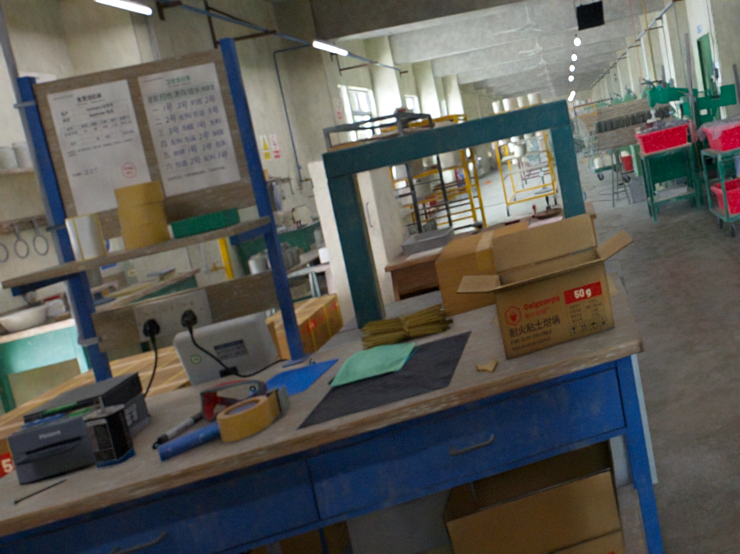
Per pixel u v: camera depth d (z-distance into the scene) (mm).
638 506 2168
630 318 1748
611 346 1577
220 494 1472
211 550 1478
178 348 2075
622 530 1978
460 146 2392
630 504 2189
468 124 2392
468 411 1558
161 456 1464
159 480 1420
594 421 1613
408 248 3857
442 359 1760
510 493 2009
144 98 1939
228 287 2014
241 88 1980
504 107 13152
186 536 1467
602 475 1698
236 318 2122
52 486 1486
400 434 1533
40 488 1497
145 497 1448
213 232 1788
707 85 14036
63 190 1921
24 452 1529
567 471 2036
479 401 1562
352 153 2329
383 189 3952
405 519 2248
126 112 1933
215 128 1978
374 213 3758
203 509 1469
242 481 1479
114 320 1965
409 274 3683
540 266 1828
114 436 1519
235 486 1477
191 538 1469
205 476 1436
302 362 2033
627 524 2089
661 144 7999
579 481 1688
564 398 1595
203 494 1466
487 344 1804
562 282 1658
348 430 1482
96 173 1931
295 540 2355
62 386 2697
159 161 1958
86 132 1919
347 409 1553
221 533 1479
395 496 1542
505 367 1597
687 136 8888
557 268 1839
